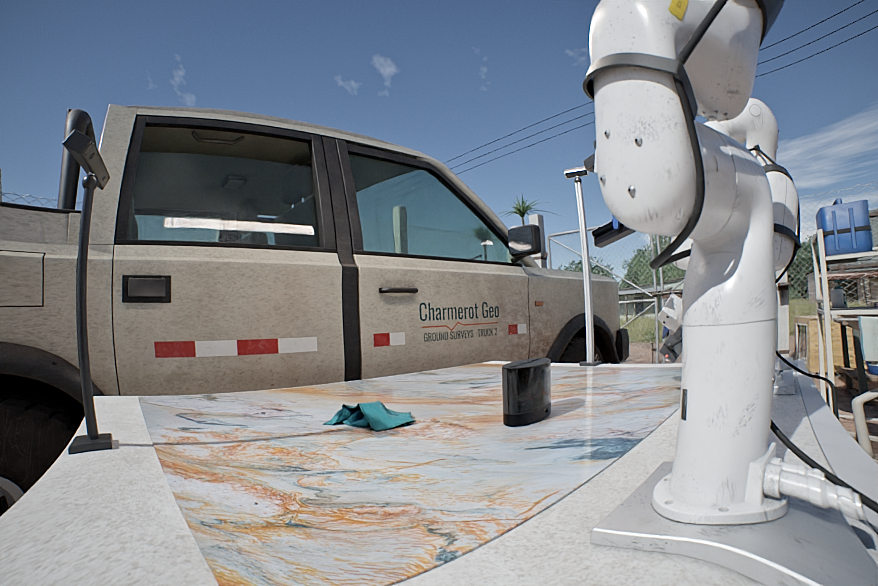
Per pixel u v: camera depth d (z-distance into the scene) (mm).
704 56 215
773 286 243
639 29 212
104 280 995
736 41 217
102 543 241
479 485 446
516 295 2269
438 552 295
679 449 287
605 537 271
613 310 3047
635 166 244
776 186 574
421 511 382
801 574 176
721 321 254
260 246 1423
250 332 1352
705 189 229
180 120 1319
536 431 657
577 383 1079
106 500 303
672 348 735
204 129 1422
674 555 223
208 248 1289
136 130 1168
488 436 651
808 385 603
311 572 251
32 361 811
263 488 422
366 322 1660
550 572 248
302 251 1530
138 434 553
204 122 1393
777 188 573
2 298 806
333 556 282
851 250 1650
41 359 827
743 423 236
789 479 213
